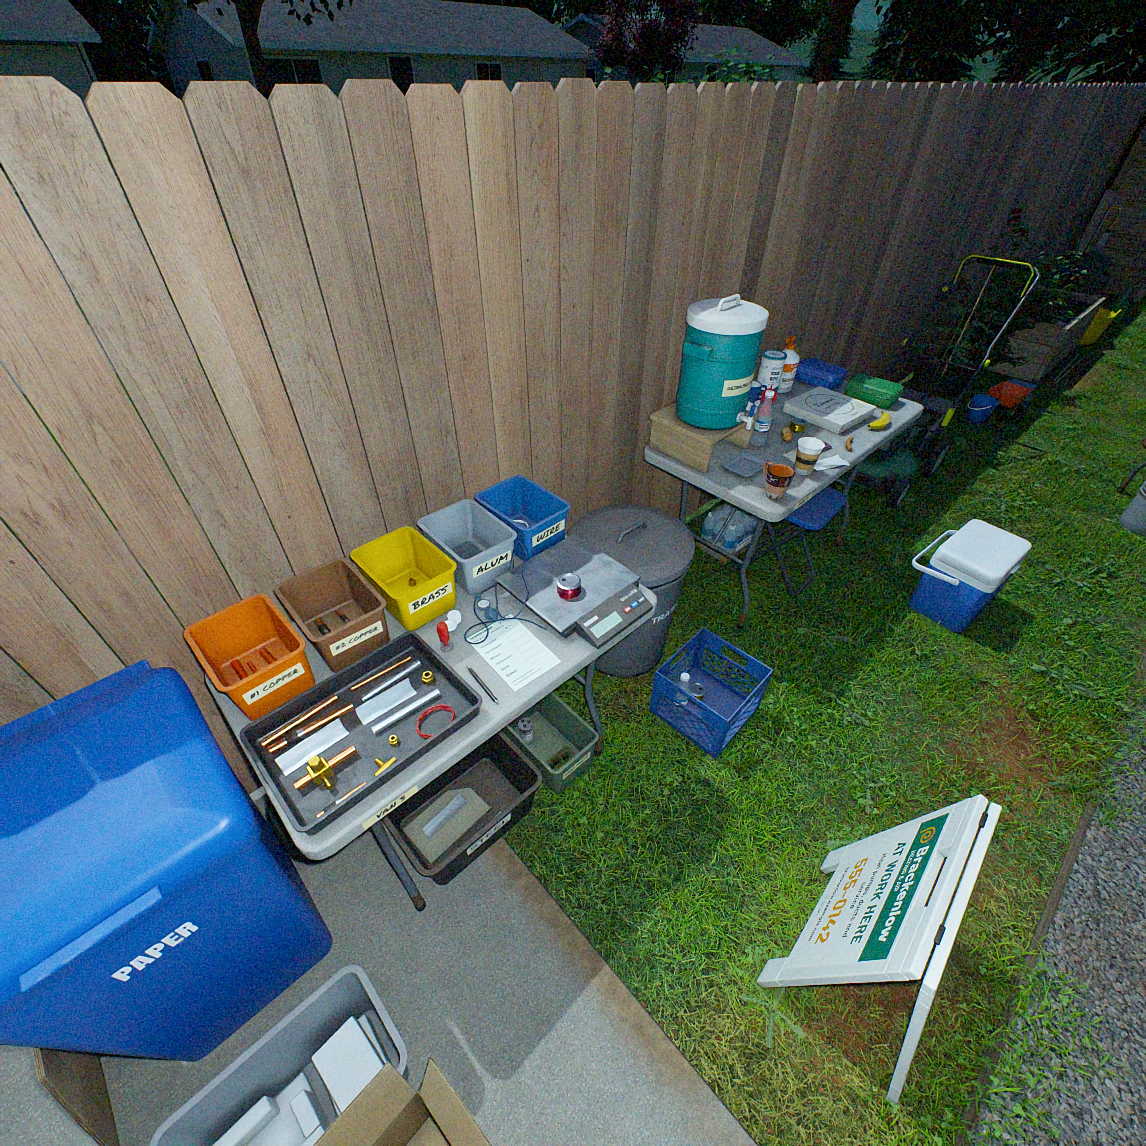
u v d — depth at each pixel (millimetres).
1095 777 1936
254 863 1052
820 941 1353
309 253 1184
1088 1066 1350
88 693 1133
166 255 1029
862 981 1128
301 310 1227
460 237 1392
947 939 1040
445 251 1384
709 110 1735
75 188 910
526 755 1885
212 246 1068
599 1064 1362
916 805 1847
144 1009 1065
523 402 1804
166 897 909
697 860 1722
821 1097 1322
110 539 1194
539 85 1340
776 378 2393
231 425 1246
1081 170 4972
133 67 23197
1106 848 1758
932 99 2617
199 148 996
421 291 1391
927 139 2773
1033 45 10526
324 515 1514
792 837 1777
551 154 1448
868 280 3105
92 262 966
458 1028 1413
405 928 1579
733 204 2030
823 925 1402
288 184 1100
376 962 1518
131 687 1120
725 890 1659
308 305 1232
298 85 1038
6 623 1140
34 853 874
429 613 1430
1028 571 2735
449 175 1301
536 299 1640
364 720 1222
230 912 1084
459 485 1792
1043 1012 1436
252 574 1455
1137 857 1738
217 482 1284
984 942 1562
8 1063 1359
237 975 1234
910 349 4179
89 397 1053
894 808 1849
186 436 1195
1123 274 6056
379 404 1465
